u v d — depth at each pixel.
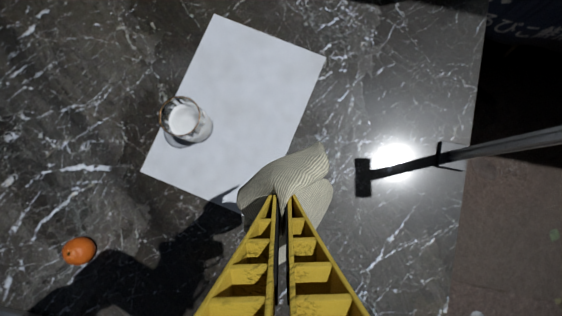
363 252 0.603
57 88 0.649
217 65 0.651
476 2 0.662
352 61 0.649
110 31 0.663
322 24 0.660
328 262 0.095
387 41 0.654
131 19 0.666
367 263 0.601
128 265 0.605
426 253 0.602
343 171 0.622
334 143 0.629
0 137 0.638
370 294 0.594
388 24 0.658
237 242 0.608
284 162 0.158
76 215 0.618
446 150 0.613
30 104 0.646
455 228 0.607
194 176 0.624
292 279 0.088
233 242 0.608
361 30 0.657
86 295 0.599
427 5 0.662
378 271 0.599
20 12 0.670
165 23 0.664
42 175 0.628
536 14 1.033
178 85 0.647
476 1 0.662
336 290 0.093
